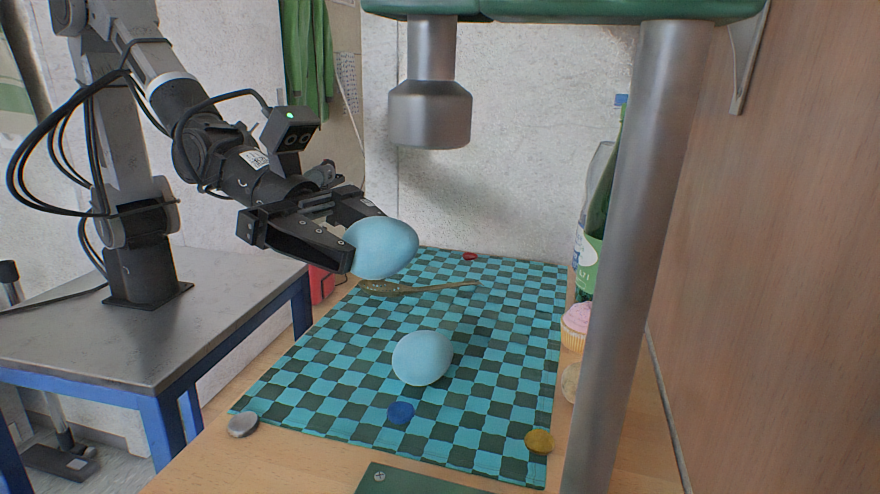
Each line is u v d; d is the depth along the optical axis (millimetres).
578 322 575
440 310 670
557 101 813
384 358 558
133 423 1474
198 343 603
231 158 461
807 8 275
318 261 404
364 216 464
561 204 875
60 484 1422
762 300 282
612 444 232
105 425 1535
